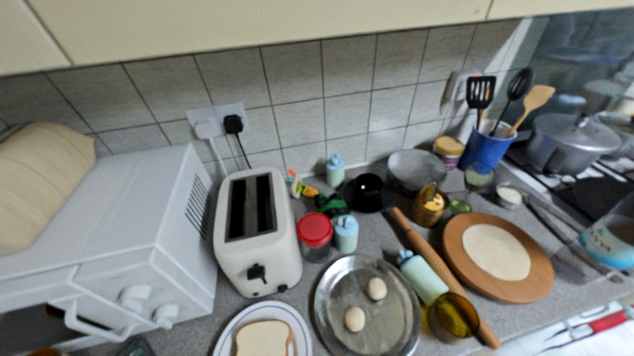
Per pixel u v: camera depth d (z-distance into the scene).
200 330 0.489
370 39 0.581
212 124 0.605
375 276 0.556
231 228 0.469
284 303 0.503
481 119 0.745
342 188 0.782
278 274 0.475
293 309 0.493
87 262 0.338
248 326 0.460
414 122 0.799
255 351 0.428
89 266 0.333
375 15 0.261
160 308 0.418
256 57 0.545
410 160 0.761
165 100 0.558
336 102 0.675
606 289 0.510
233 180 0.558
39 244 0.362
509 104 0.711
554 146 0.720
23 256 0.347
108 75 0.496
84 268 0.331
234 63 0.542
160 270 0.354
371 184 0.747
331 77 0.622
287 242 0.443
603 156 0.860
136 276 0.346
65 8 0.197
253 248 0.420
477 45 0.664
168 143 0.631
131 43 0.224
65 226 0.387
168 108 0.571
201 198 0.560
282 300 0.526
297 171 0.816
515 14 0.300
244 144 0.692
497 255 0.539
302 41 0.547
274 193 0.520
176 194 0.445
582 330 0.770
